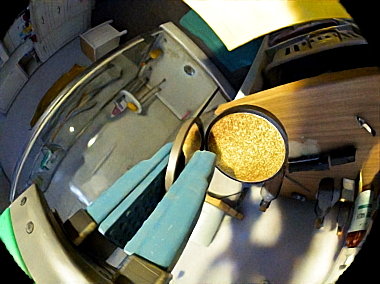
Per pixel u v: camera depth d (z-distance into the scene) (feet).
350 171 0.266
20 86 1.759
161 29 2.399
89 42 2.586
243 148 0.301
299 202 0.844
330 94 0.223
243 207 1.337
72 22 2.220
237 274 0.713
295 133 0.464
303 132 0.426
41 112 2.559
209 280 0.808
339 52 0.342
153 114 5.227
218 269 0.885
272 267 0.552
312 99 0.298
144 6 2.211
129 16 2.669
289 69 1.022
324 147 0.373
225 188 1.768
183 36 2.670
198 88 3.830
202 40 2.613
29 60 1.820
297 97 0.344
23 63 1.523
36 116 2.433
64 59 3.126
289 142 0.528
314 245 0.402
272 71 0.873
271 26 0.212
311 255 0.349
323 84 0.227
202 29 2.329
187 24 2.369
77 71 3.303
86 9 2.068
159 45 3.089
